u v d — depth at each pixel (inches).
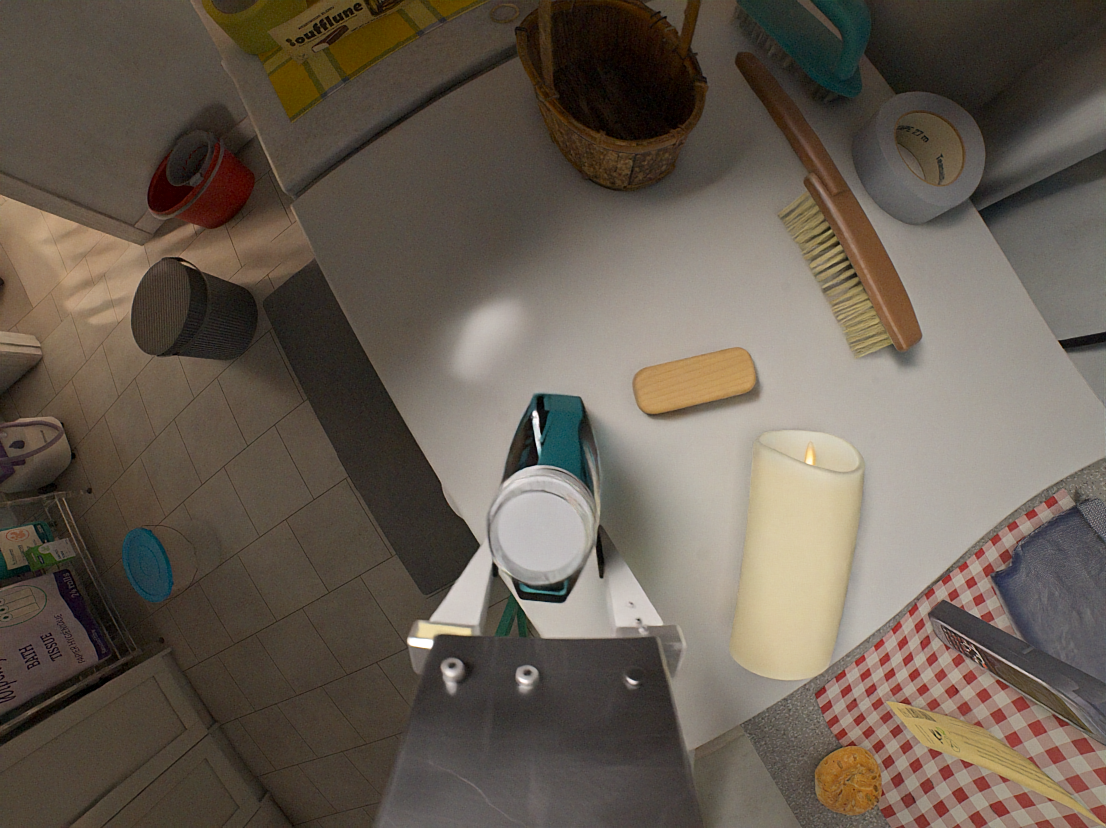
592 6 11.31
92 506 60.24
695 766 45.44
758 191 13.48
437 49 14.53
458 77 14.85
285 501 55.77
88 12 33.27
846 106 13.02
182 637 58.30
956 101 13.82
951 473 12.74
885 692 15.05
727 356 12.33
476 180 14.38
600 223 14.00
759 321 13.54
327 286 54.67
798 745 15.49
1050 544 14.02
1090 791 14.23
